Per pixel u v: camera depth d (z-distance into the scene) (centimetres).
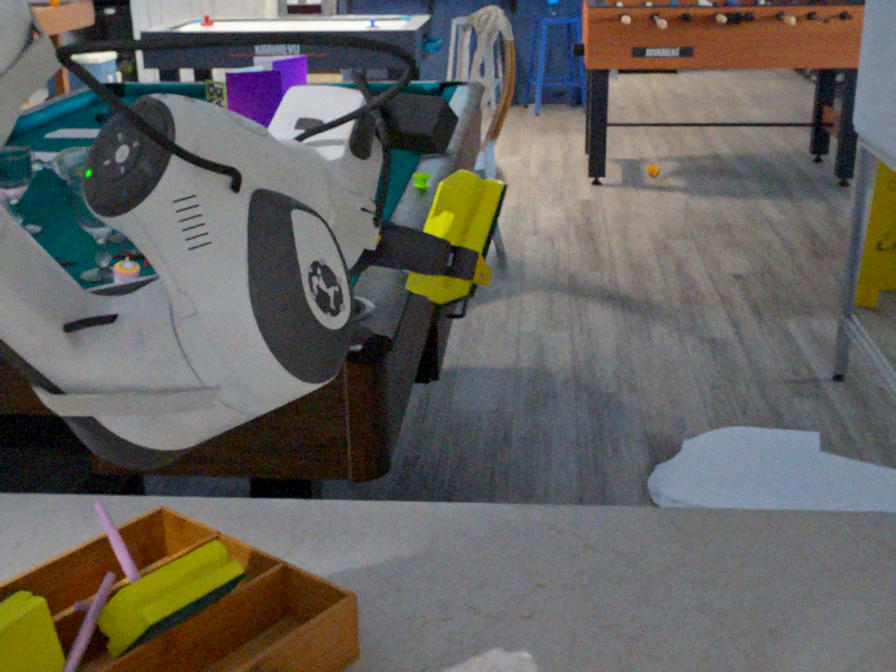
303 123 72.7
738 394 333.3
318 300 61.1
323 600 94.2
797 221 517.4
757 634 96.0
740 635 95.9
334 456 164.3
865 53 307.3
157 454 65.5
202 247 59.2
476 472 289.1
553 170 627.6
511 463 293.6
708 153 665.5
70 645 90.6
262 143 64.2
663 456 296.1
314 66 578.2
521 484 282.7
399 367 178.8
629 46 560.8
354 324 160.9
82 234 224.7
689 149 677.5
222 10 960.3
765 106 822.0
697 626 97.2
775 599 100.8
